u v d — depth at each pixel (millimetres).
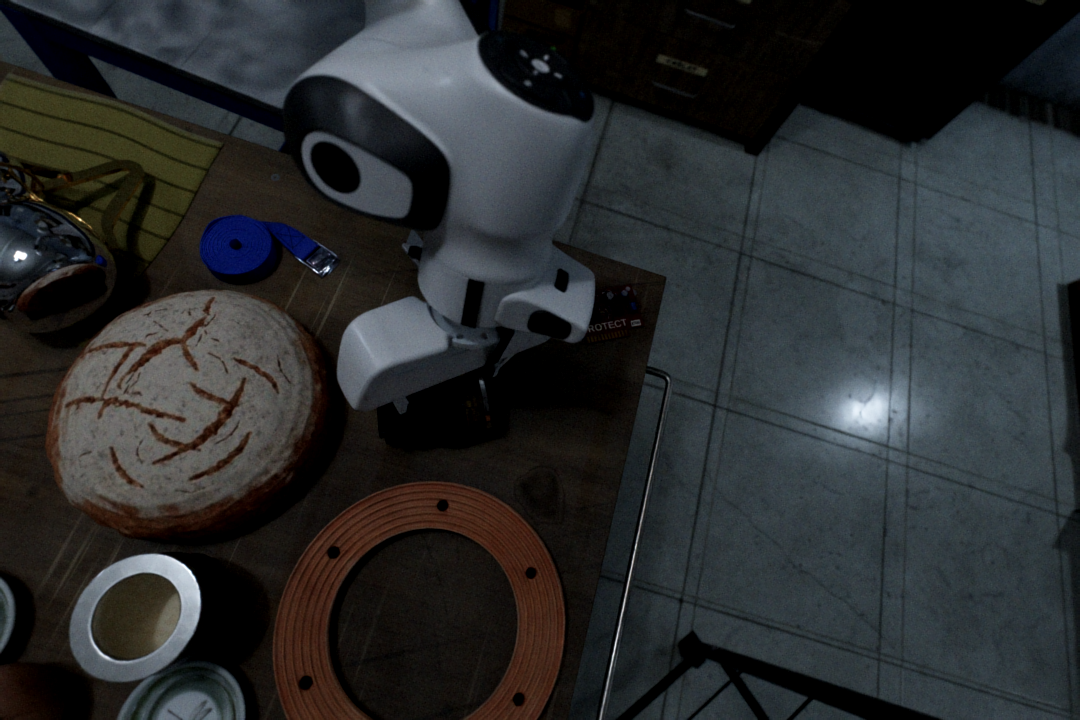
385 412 548
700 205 1805
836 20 1439
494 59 298
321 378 550
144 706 474
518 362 641
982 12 1609
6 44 1635
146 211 636
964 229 1937
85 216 624
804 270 1777
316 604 511
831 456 1571
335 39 727
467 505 561
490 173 320
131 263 613
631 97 1825
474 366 508
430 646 531
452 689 521
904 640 1427
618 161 1817
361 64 320
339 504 562
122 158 655
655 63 1690
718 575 1414
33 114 657
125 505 468
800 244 1810
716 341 1643
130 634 463
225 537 537
